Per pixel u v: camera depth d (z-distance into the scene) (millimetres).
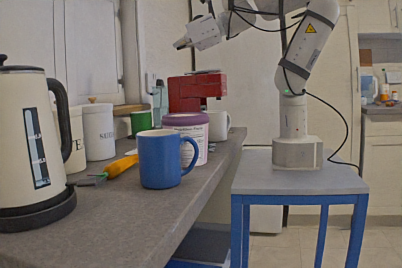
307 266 1481
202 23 780
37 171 362
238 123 1897
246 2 783
